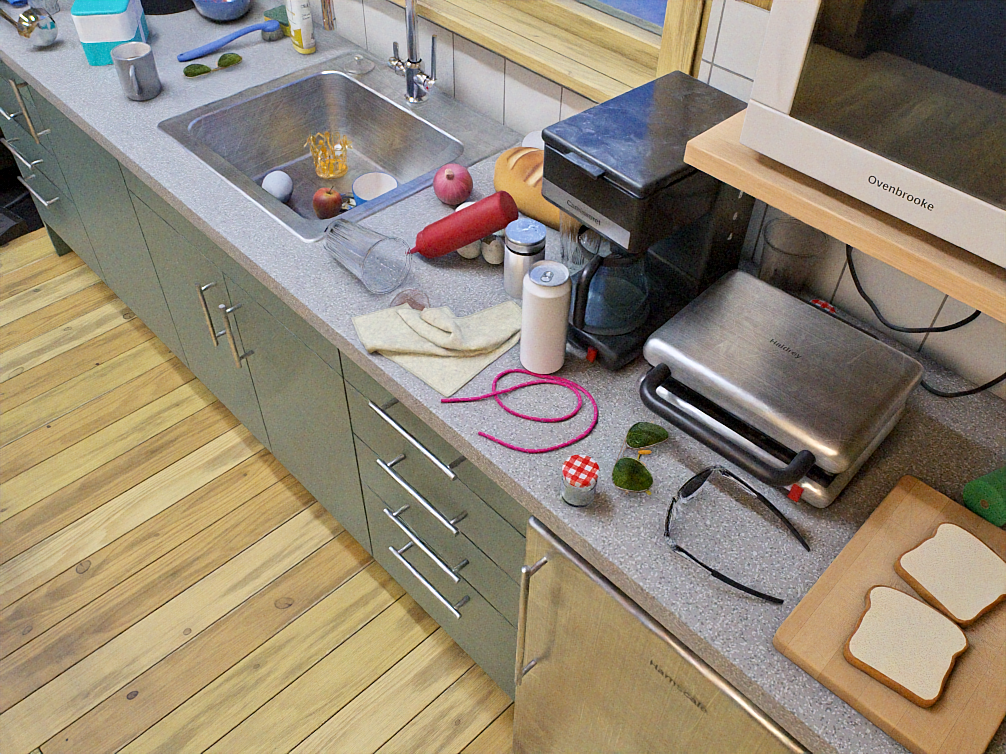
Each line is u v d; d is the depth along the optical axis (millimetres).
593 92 1457
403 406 1351
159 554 2065
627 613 1056
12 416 2364
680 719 1093
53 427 2339
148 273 2105
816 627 940
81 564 2042
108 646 1899
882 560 1002
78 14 1793
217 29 2014
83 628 1927
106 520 2131
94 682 1841
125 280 2322
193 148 1639
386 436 1469
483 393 1208
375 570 2044
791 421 1024
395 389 1239
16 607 1961
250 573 2034
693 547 1036
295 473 2021
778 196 831
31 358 2523
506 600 1438
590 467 1049
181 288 1953
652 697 1121
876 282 1276
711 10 1253
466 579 1529
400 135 1811
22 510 2149
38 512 2144
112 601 1975
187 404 2406
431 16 1671
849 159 772
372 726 1785
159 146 1650
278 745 1754
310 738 1765
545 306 1135
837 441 1000
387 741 1769
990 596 956
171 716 1792
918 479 1114
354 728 1781
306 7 1857
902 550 1012
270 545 2089
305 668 1871
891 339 1301
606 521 1060
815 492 1046
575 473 1042
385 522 1706
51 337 2587
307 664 1877
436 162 1761
